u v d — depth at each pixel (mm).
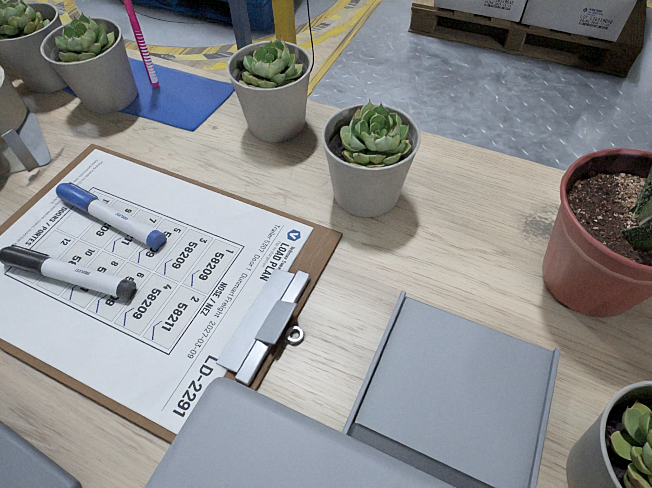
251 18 2335
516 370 355
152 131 552
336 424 347
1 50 543
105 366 374
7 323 399
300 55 511
